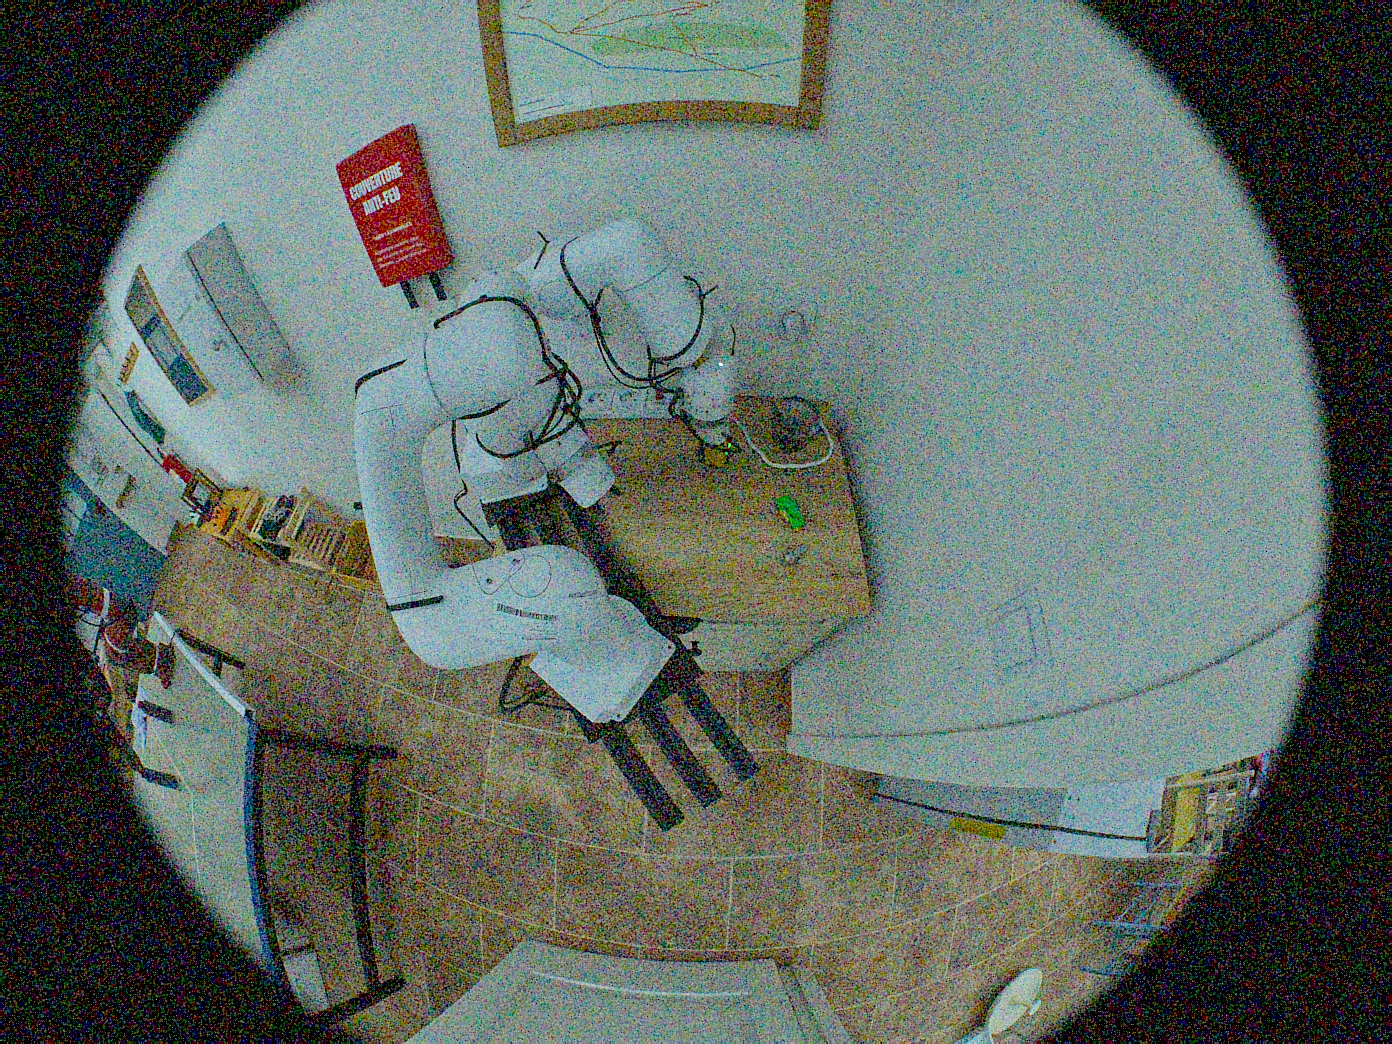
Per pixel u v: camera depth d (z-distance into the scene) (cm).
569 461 49.6
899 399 57.1
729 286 59.2
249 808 27.7
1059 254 18.8
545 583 23.7
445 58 19.7
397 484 23.2
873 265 52.3
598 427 75.3
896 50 20.5
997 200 24.4
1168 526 12.0
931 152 32.7
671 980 54.3
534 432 46.5
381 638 128.2
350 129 23.2
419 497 25.8
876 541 66.3
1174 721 7.7
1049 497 25.3
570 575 24.6
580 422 52.0
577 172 41.4
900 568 56.2
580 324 66.1
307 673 112.2
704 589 56.7
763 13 19.2
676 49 24.8
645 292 36.6
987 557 34.7
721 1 18.0
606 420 76.4
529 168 39.7
